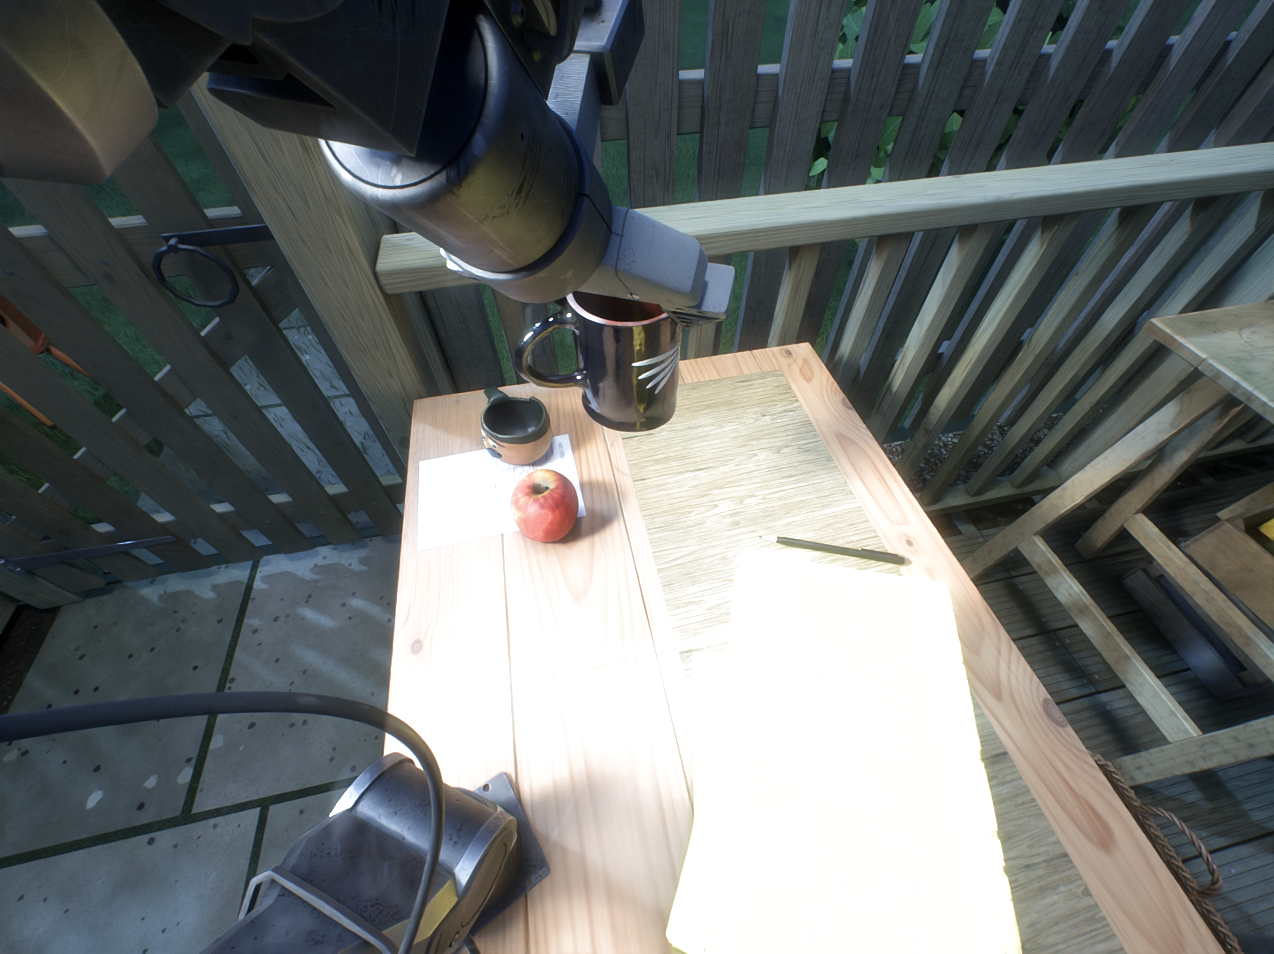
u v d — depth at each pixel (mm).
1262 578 1005
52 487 1017
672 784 403
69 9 58
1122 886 362
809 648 266
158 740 1080
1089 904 356
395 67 99
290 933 199
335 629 1229
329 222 500
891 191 650
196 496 1107
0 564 1103
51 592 1224
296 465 1086
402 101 102
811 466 602
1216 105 962
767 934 197
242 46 88
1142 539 1145
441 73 123
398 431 719
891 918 200
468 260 170
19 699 1133
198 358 862
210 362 872
